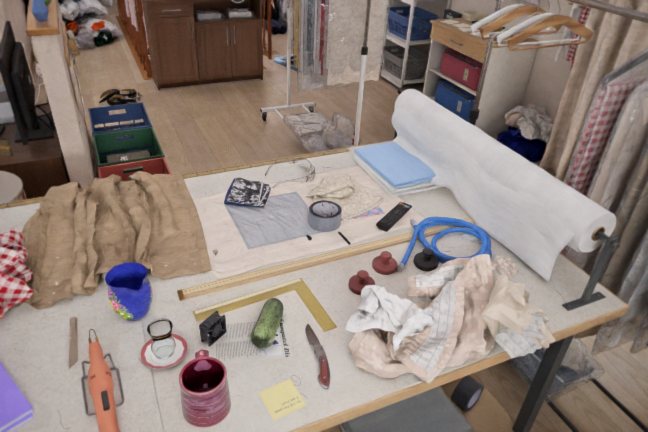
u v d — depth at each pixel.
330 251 1.496
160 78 4.843
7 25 2.755
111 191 1.611
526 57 4.055
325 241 1.533
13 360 1.121
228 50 4.969
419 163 1.860
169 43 4.710
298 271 1.415
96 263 1.358
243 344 1.188
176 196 1.690
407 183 1.759
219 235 1.534
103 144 3.516
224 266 1.415
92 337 1.185
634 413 2.138
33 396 1.049
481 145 1.568
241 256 1.456
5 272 1.276
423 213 1.689
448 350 1.118
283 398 1.072
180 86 5.027
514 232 1.474
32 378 1.085
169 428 1.004
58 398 1.047
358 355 1.106
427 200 1.758
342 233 1.572
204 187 1.760
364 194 1.725
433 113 1.762
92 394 1.004
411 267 1.453
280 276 1.394
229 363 1.141
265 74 5.438
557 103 3.994
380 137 4.268
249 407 1.051
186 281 1.359
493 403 1.841
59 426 0.996
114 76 5.172
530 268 1.474
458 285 1.203
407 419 1.637
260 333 1.154
